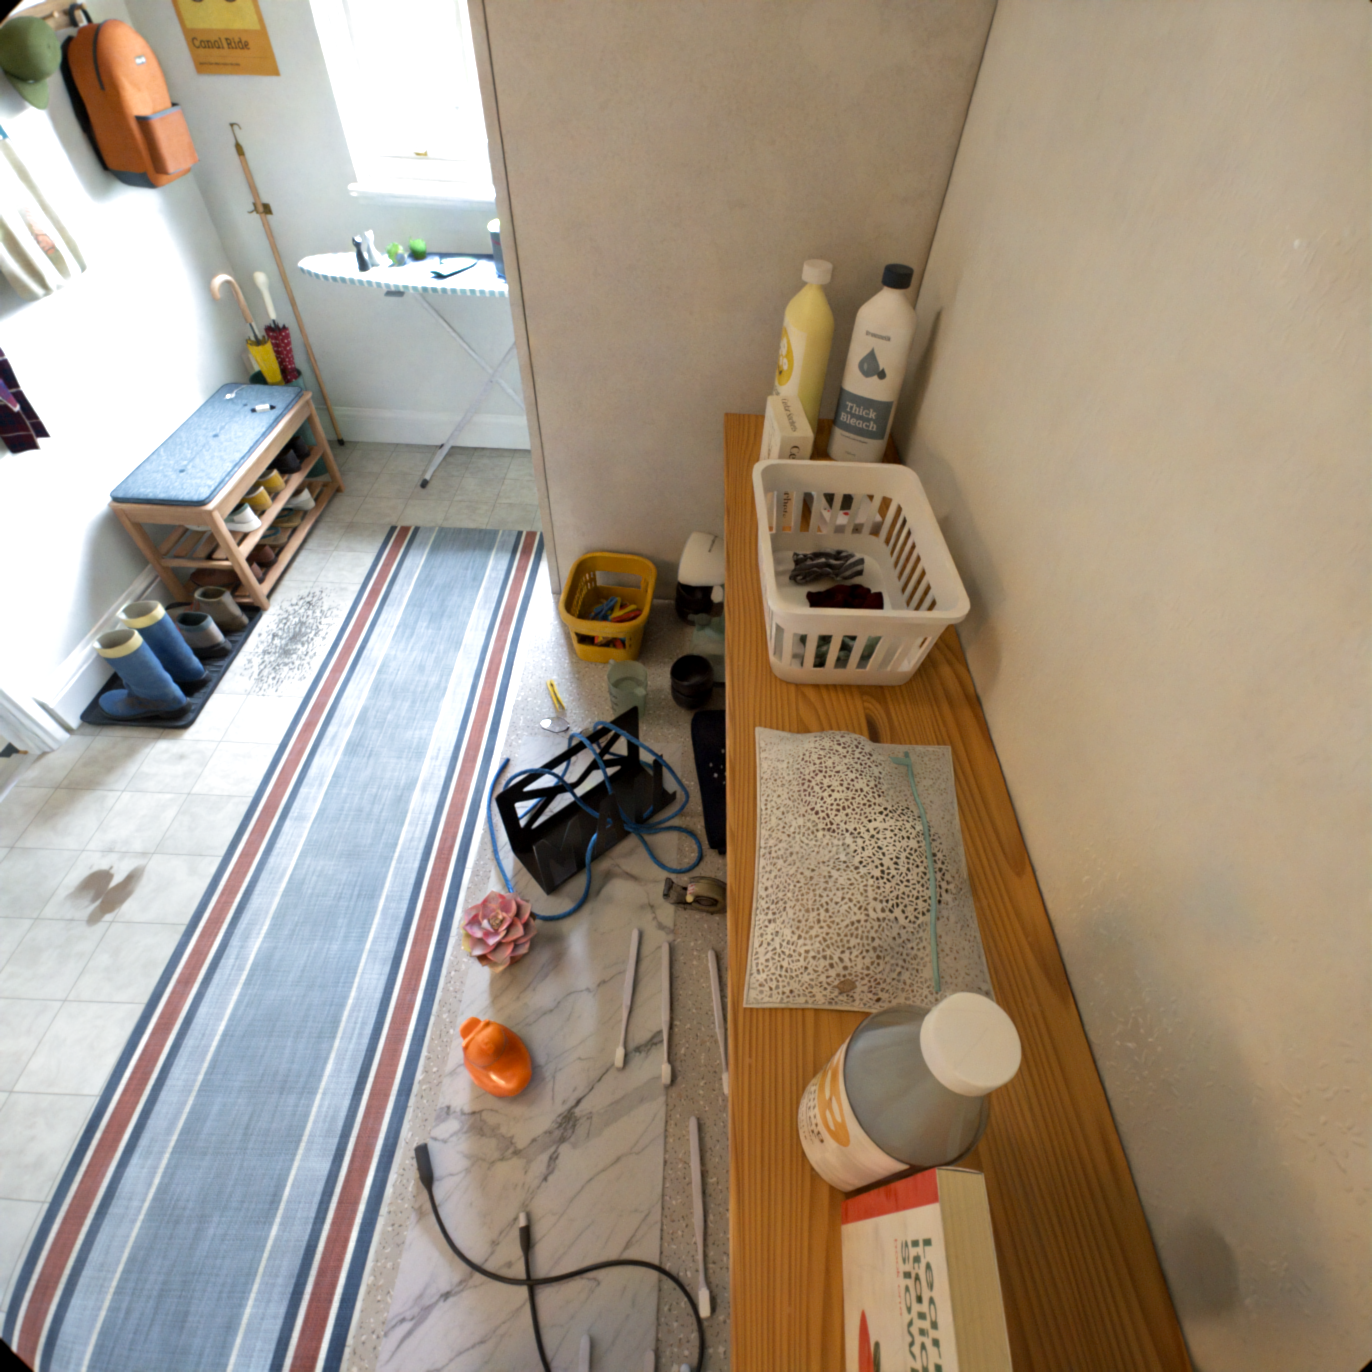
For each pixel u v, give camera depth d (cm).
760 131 84.2
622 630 120.0
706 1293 70.7
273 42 233.3
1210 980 39.4
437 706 234.4
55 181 206.6
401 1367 66.8
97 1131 150.7
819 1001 50.3
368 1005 170.6
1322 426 34.0
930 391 91.6
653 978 92.5
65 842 195.4
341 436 337.8
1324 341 34.1
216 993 170.6
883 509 93.8
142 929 180.4
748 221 91.5
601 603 136.9
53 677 213.8
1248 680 37.7
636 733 108.2
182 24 229.6
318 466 318.6
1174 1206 41.3
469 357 313.6
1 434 191.6
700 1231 74.4
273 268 286.8
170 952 176.9
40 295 195.1
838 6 75.8
